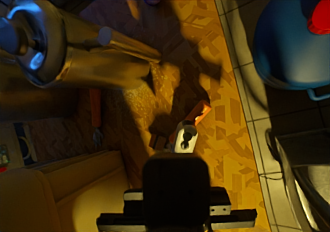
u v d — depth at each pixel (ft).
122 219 0.616
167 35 1.086
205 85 1.019
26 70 0.693
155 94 1.173
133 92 1.251
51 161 1.644
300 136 2.377
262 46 1.738
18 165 5.209
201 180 0.384
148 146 1.146
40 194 0.746
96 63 0.766
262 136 3.032
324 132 2.261
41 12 0.612
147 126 1.233
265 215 0.954
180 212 0.381
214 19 0.954
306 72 1.588
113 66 0.859
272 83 2.310
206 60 1.000
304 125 2.734
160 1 1.079
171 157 0.392
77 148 1.598
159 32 1.107
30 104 1.175
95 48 0.681
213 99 1.008
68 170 0.970
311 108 2.674
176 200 0.383
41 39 0.656
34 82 0.700
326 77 1.553
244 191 0.992
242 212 0.615
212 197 0.606
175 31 1.060
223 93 0.980
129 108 1.284
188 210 0.381
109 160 1.226
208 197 0.382
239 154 0.981
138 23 1.166
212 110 1.018
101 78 0.846
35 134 1.900
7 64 1.149
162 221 0.381
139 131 1.269
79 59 0.688
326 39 1.462
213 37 0.969
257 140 3.080
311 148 1.880
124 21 1.212
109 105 1.365
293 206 2.312
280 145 2.269
